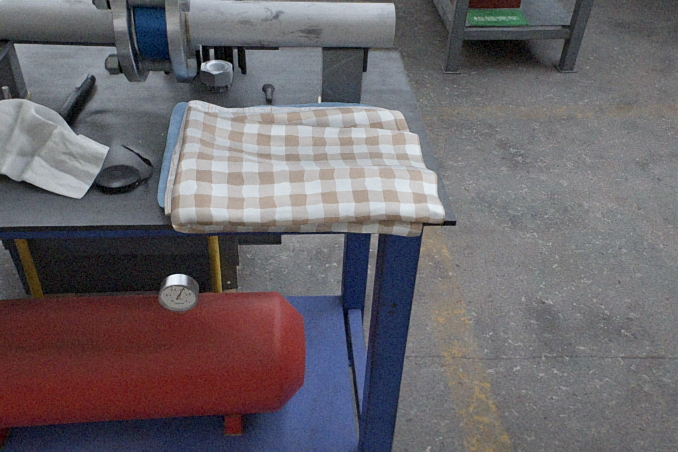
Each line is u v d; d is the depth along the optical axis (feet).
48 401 3.640
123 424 4.097
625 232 6.738
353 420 4.164
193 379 3.669
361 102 3.509
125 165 2.890
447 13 9.605
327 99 3.390
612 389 5.202
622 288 6.094
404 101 3.534
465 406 5.008
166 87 3.550
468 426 4.875
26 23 3.044
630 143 8.097
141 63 3.114
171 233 2.820
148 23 3.008
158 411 3.763
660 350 5.537
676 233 6.756
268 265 6.146
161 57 3.141
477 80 9.318
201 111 3.015
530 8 9.831
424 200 2.705
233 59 3.689
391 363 3.383
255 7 3.118
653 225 6.845
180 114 3.144
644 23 11.057
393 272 3.017
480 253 6.395
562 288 6.059
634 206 7.090
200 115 2.990
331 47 3.267
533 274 6.190
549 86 9.231
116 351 3.642
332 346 4.623
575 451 4.765
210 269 5.382
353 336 4.715
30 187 2.805
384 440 3.758
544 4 9.966
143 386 3.656
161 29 3.020
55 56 3.769
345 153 2.971
